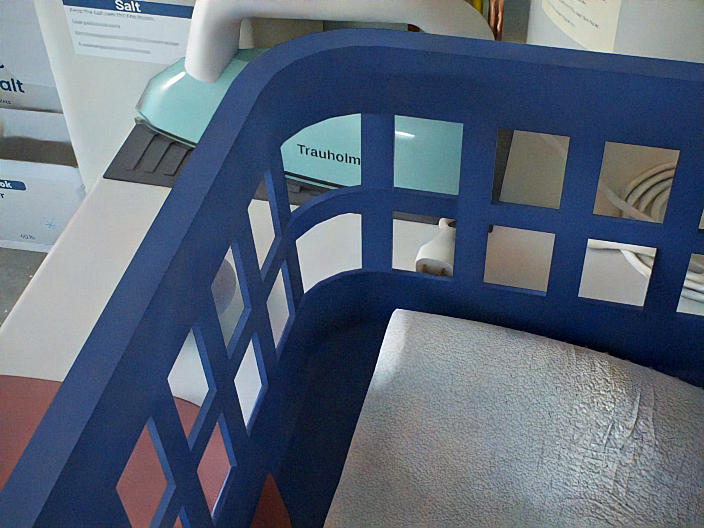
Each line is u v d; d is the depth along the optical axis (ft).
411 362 1.859
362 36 1.738
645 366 2.031
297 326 1.980
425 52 1.705
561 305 1.988
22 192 6.355
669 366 2.020
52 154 6.770
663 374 1.863
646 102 1.668
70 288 2.263
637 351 2.017
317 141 2.366
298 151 2.404
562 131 1.740
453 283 2.017
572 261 1.912
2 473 1.908
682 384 1.823
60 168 6.144
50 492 1.112
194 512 1.544
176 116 2.532
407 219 2.384
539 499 1.740
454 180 2.302
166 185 2.494
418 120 2.269
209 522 1.613
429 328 1.872
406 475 1.776
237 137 1.553
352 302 2.084
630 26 4.038
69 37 4.948
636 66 1.656
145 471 1.899
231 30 2.349
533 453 1.786
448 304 2.056
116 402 1.246
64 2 4.809
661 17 3.929
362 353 2.085
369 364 2.064
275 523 1.797
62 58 5.048
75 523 1.175
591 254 2.294
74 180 6.192
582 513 1.712
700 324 1.936
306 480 1.874
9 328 2.183
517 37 6.133
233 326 2.170
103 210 2.446
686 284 2.199
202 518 1.580
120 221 2.416
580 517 1.708
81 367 1.235
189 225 1.411
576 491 1.735
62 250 2.351
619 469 1.734
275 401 1.891
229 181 1.540
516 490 1.755
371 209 1.938
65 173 6.167
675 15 3.894
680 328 1.954
